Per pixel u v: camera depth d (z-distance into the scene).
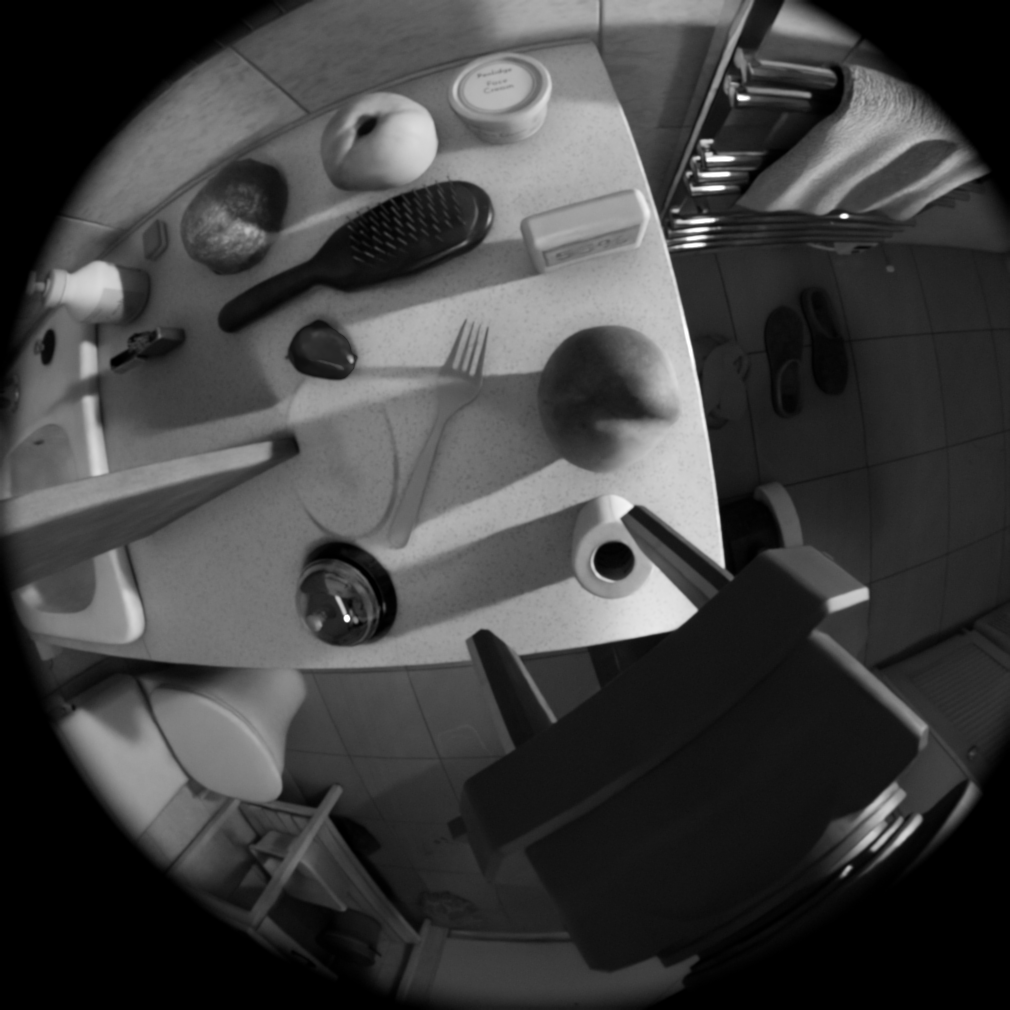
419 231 0.299
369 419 0.343
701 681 0.096
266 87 0.244
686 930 0.056
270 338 0.342
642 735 0.094
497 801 0.098
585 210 0.247
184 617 0.392
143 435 0.368
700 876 0.065
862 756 0.065
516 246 0.317
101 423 0.369
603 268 0.314
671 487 0.331
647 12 0.243
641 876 0.071
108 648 0.423
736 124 0.446
